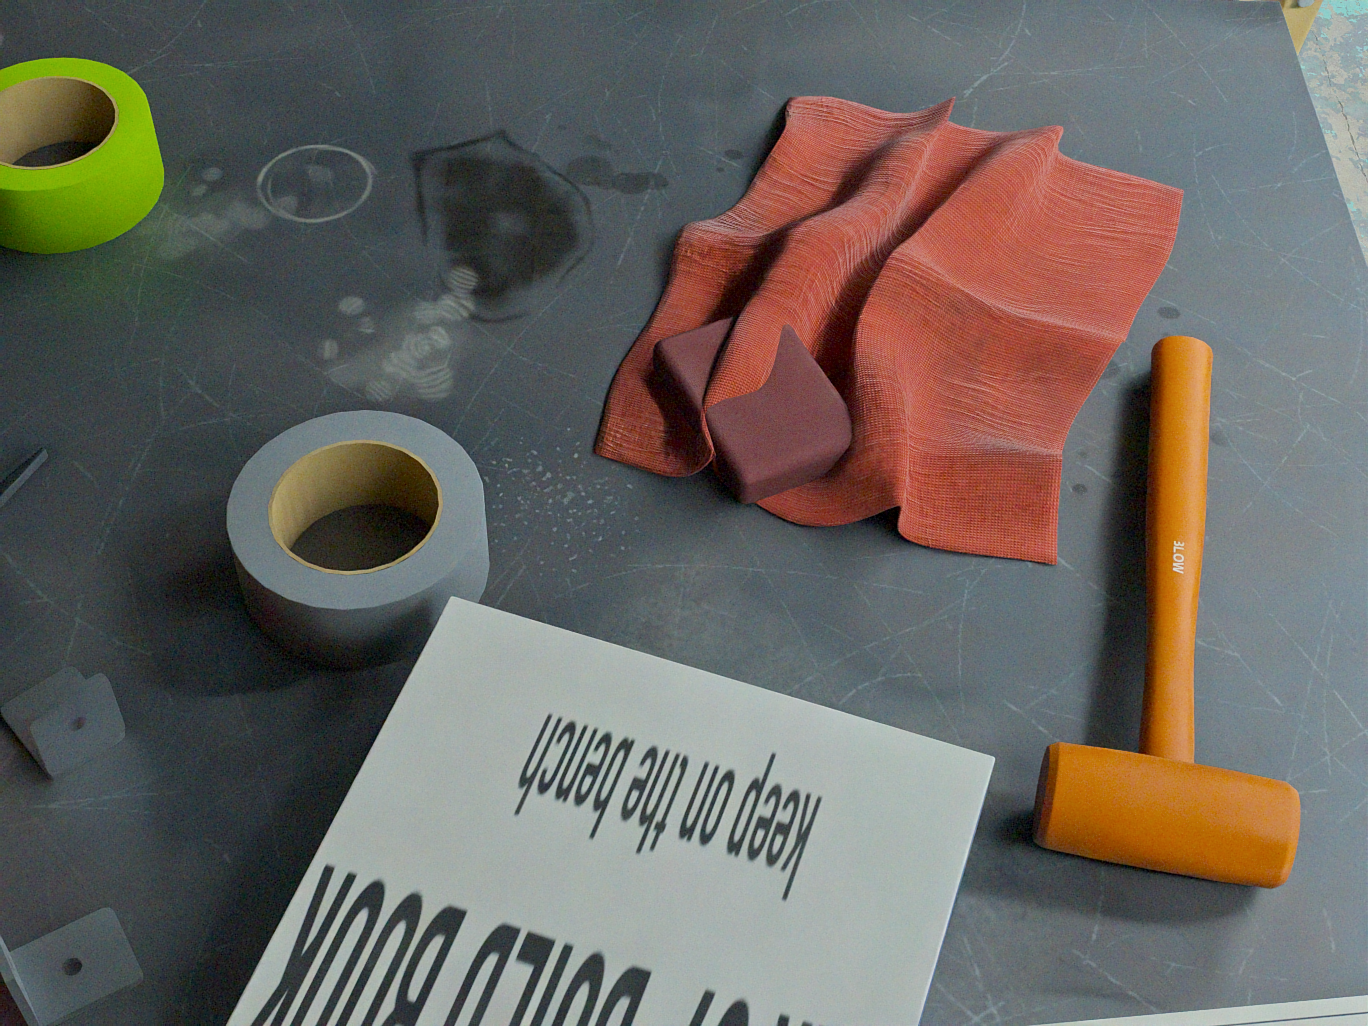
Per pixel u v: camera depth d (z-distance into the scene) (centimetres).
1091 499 103.2
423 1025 78.7
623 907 82.2
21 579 98.3
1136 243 115.2
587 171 118.1
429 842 83.9
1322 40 280.8
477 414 105.8
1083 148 120.6
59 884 87.8
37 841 89.1
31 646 95.8
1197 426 103.1
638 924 81.7
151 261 112.5
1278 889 89.1
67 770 91.2
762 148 119.8
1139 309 112.0
